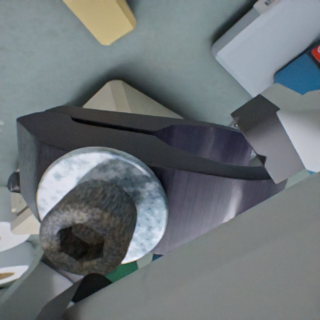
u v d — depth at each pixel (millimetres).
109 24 174
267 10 203
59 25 185
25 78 213
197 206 68
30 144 72
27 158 76
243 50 228
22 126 76
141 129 95
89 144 70
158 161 66
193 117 349
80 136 75
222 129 121
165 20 210
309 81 246
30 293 67
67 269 55
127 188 62
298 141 55
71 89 239
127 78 250
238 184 65
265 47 234
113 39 185
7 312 63
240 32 216
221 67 281
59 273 74
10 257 508
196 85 293
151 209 63
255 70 258
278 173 61
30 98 232
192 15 214
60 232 53
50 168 61
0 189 333
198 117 354
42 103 241
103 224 50
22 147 79
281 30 222
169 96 294
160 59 243
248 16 214
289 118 51
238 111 66
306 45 251
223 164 73
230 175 65
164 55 240
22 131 76
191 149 122
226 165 72
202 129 120
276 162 60
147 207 63
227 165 72
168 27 216
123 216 54
